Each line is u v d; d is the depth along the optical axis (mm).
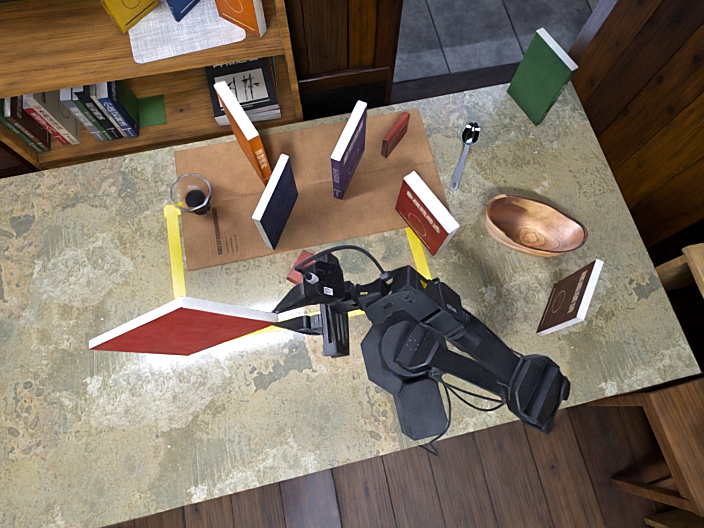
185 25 1252
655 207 1822
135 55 1218
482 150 1259
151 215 1181
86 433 1019
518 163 1249
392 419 1041
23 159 1466
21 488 983
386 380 1058
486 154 1255
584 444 1716
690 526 1480
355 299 613
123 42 1232
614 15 1838
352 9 1590
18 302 1106
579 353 1095
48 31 1239
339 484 1659
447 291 650
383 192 1209
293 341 1090
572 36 2304
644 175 1847
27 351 1071
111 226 1170
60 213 1178
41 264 1136
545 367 721
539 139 1273
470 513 1638
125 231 1166
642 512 1650
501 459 1695
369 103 2109
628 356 1095
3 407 1032
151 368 1065
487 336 662
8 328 1086
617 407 1761
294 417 1038
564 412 1750
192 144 1247
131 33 1240
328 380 1064
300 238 1165
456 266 1155
